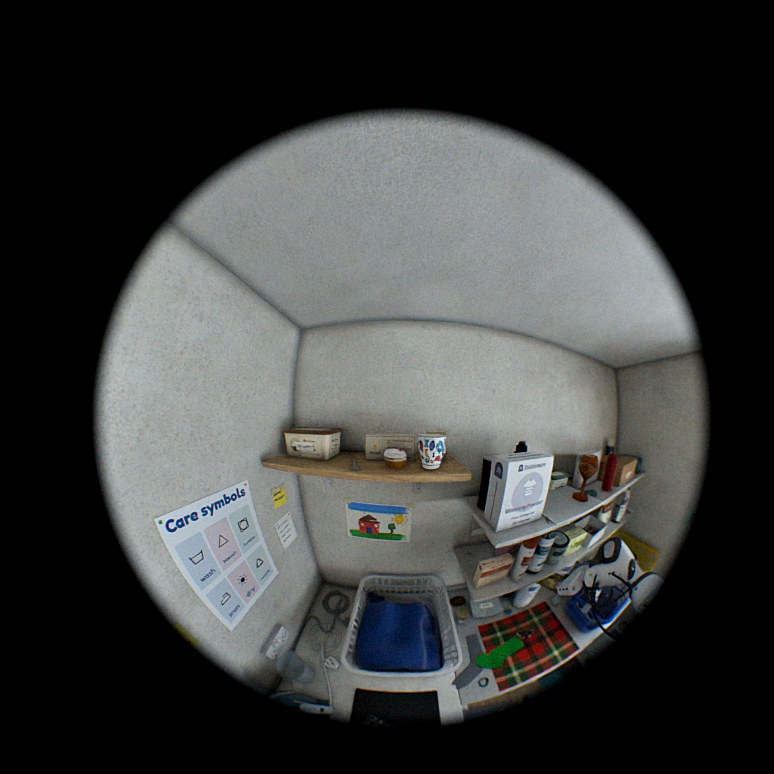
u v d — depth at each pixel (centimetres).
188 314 12.7
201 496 18.4
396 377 60.7
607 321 27.1
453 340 60.2
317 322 56.8
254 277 24.8
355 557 62.4
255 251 17.2
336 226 18.3
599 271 13.1
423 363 60.5
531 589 37.8
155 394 9.1
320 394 61.1
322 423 61.3
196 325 15.8
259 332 37.2
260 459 41.4
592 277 16.2
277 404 51.0
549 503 43.0
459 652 19.0
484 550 56.0
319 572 62.4
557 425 60.2
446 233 20.9
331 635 30.7
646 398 33.8
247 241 13.6
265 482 42.3
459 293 41.3
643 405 36.5
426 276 35.4
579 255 13.1
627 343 29.8
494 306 44.6
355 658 18.9
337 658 19.7
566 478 50.4
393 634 30.7
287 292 35.5
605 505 39.3
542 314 41.0
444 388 60.6
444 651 24.0
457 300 45.0
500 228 16.4
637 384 40.2
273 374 47.5
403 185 10.6
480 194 10.3
